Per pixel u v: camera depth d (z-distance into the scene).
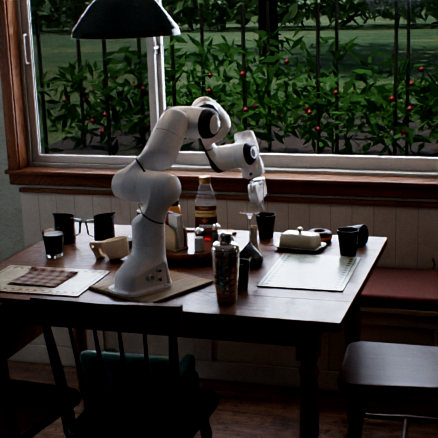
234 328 3.135
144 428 2.994
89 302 2.763
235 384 4.427
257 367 4.401
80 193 4.919
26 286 3.385
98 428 3.005
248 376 4.425
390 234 4.508
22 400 3.224
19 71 4.976
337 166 4.665
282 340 3.095
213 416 4.114
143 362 2.923
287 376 4.367
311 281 3.335
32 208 5.040
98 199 4.914
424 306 4.094
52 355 2.880
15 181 5.041
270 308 3.096
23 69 4.987
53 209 5.004
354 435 3.329
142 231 3.255
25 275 3.492
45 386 3.328
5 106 4.949
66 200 4.969
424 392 3.222
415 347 3.561
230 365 4.439
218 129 3.419
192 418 3.051
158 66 4.812
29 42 4.951
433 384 3.240
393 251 4.524
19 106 4.992
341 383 3.289
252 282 3.362
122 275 3.253
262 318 3.021
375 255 3.630
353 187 4.516
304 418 3.139
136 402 2.972
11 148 4.998
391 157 4.578
